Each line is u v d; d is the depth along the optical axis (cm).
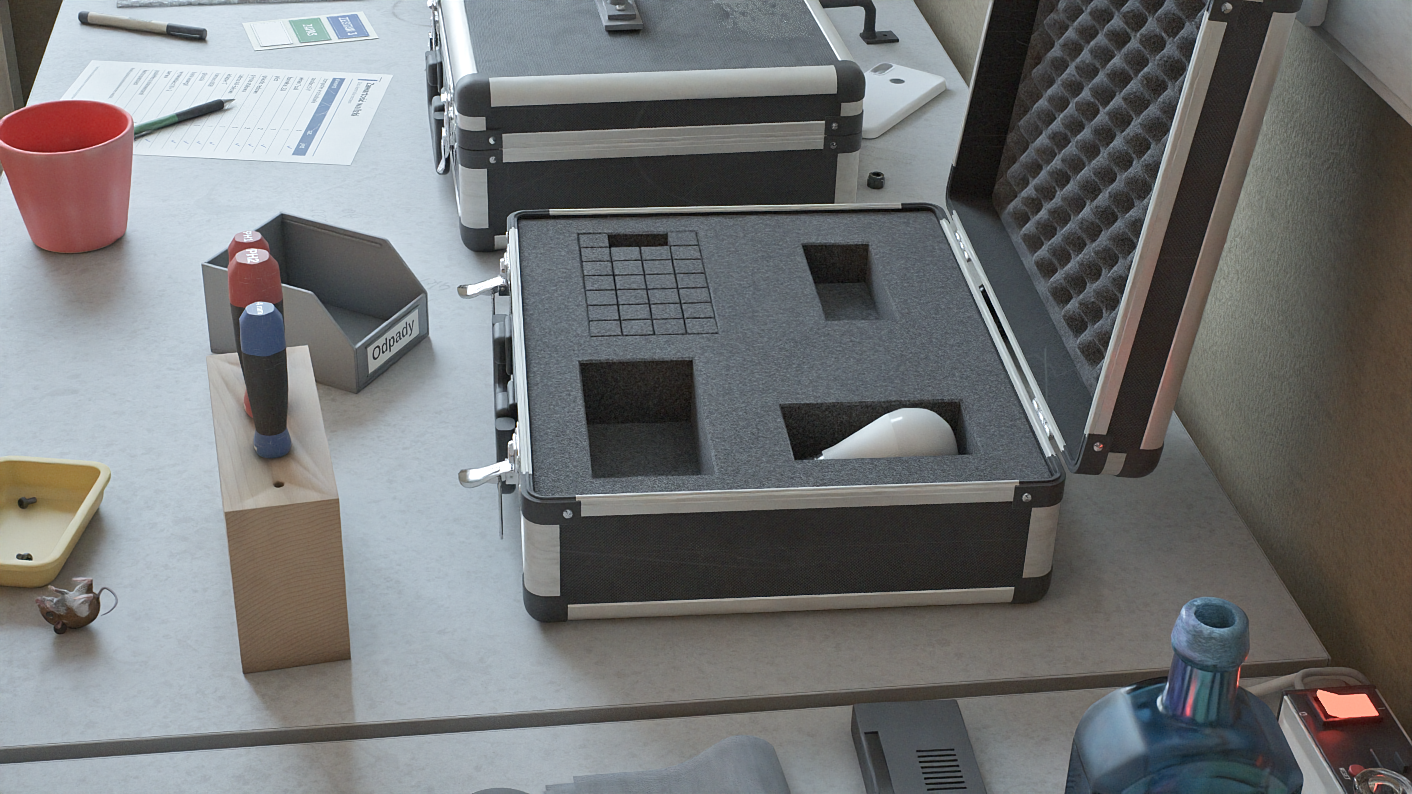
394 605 128.1
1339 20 118.4
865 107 194.6
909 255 150.8
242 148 185.1
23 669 121.6
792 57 168.2
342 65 202.5
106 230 166.7
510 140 163.5
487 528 135.5
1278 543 143.9
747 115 165.9
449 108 171.0
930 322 142.2
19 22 274.6
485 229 167.0
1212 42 110.6
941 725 116.9
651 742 117.8
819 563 126.0
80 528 130.4
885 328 141.3
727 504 122.8
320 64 202.5
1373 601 129.8
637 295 144.4
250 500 116.8
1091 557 134.8
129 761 115.1
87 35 207.1
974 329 141.6
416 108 194.0
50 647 123.5
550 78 162.6
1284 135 139.7
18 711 118.4
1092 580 132.6
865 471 125.9
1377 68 114.0
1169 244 116.9
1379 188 126.3
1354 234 130.0
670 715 121.3
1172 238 116.7
